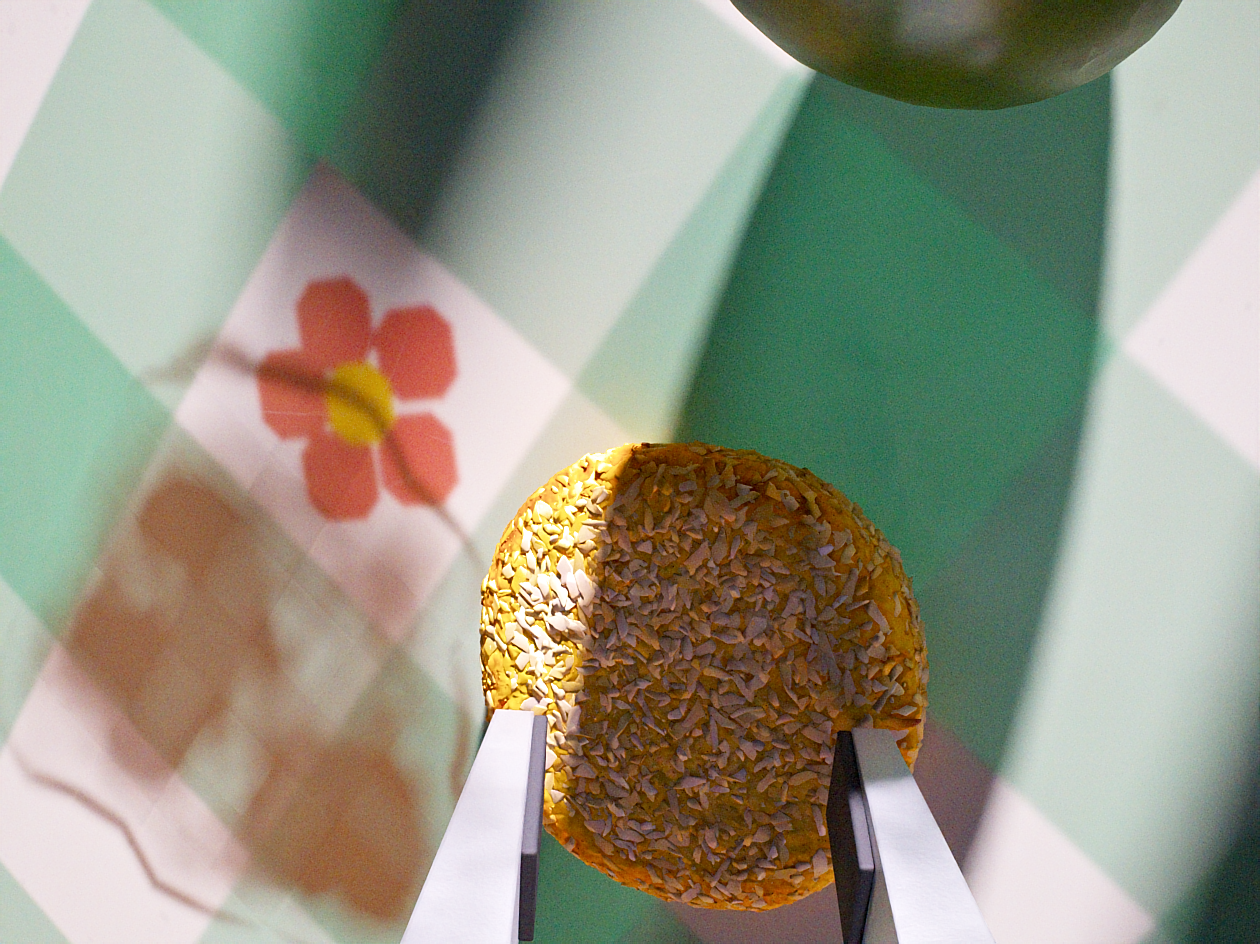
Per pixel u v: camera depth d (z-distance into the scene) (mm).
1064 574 256
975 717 267
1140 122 238
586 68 276
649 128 273
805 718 265
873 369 264
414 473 306
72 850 367
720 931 296
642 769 279
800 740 266
